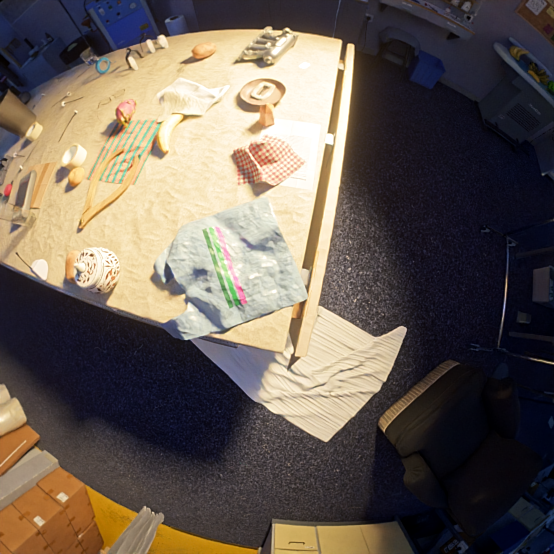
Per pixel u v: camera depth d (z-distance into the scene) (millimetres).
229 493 1310
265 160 560
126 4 654
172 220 569
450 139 1451
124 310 557
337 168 588
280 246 555
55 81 631
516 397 777
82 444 1321
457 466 916
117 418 1341
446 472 920
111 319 1380
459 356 1359
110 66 618
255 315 548
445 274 1390
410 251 1398
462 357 1358
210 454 1331
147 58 613
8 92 323
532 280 1385
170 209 570
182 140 582
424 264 1393
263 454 1332
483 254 1397
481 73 1094
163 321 556
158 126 585
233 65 600
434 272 1391
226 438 1339
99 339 1373
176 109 582
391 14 939
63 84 623
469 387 960
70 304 1386
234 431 1342
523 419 1309
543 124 899
